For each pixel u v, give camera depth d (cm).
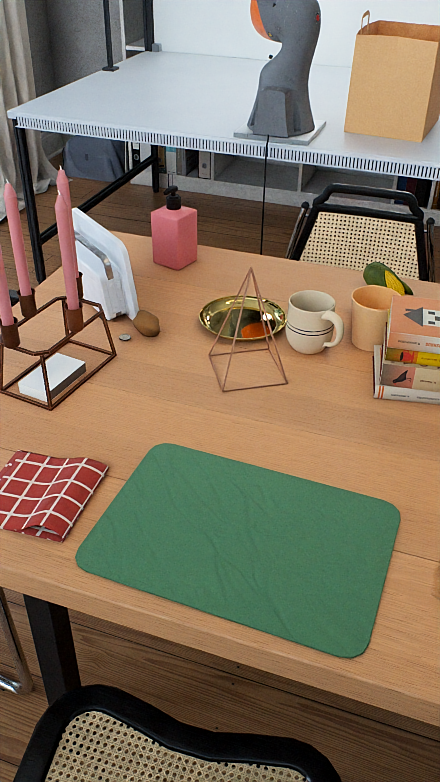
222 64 347.1
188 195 411.3
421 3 320.1
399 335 118.8
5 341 116.9
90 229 144.5
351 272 166.6
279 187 399.5
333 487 107.3
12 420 120.1
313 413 122.6
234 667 166.4
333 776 101.0
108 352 136.5
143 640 172.0
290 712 157.6
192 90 304.5
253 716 156.8
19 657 148.8
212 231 370.1
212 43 361.0
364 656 84.5
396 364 122.2
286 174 417.1
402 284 152.1
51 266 335.0
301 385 129.3
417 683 81.7
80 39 431.6
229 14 350.6
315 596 91.0
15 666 151.1
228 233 368.3
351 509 103.6
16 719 155.6
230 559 95.7
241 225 376.9
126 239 180.2
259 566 94.8
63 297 132.7
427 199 387.2
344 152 239.2
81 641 171.6
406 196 190.5
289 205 400.6
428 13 321.3
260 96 239.7
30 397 125.4
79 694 110.6
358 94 248.0
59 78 450.0
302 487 107.2
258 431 118.5
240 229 372.6
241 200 405.9
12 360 134.9
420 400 124.7
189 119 268.3
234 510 103.1
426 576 94.3
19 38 371.2
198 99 292.4
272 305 150.9
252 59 357.4
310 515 102.5
